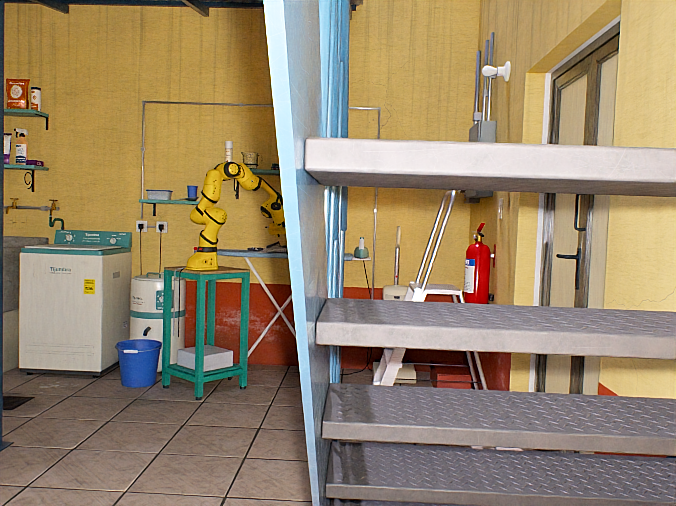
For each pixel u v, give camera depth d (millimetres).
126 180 4669
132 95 4632
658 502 1208
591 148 531
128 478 2614
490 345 764
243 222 4650
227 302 4687
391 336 768
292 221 522
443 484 1248
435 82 4536
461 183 641
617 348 758
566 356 2806
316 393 848
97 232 4574
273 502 2446
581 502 1214
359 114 4571
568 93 2915
